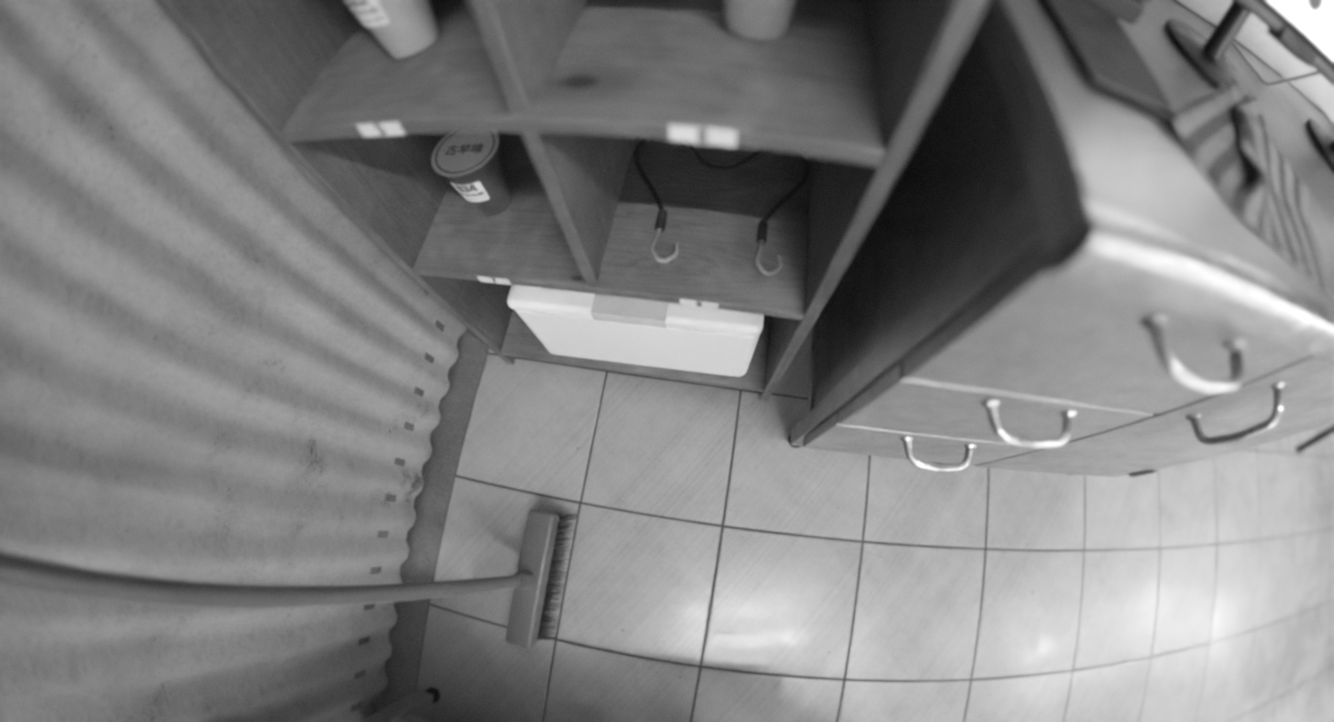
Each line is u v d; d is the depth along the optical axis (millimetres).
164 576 344
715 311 737
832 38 368
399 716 664
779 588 897
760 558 920
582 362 980
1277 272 169
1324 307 160
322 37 374
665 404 1036
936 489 951
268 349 511
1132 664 759
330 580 658
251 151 434
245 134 413
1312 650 608
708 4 389
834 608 878
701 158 684
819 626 867
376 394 758
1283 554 771
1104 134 200
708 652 857
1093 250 183
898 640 846
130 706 242
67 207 210
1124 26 250
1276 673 628
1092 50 217
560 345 920
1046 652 804
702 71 352
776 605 886
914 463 647
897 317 487
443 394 998
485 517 959
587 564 924
